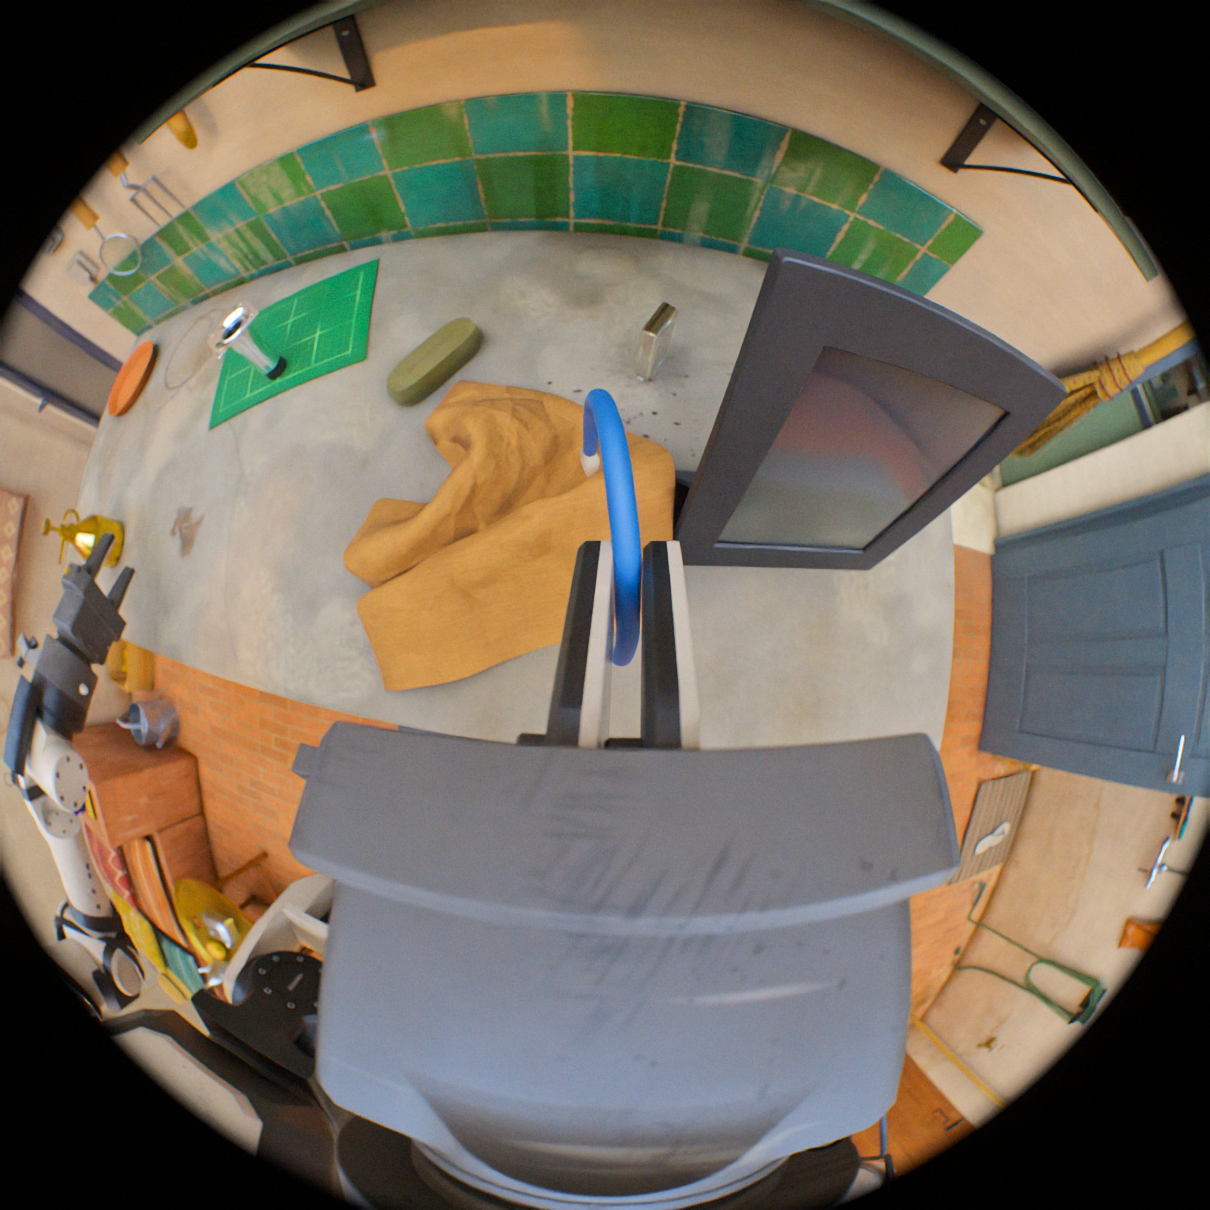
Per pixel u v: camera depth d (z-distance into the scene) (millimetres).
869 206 247
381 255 377
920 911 1147
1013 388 125
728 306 377
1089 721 659
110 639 249
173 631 333
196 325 369
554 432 334
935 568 358
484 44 114
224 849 1106
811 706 344
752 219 323
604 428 101
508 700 339
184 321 371
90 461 347
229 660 333
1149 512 433
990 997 695
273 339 362
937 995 1071
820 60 89
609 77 166
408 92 158
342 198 282
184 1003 583
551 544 285
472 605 312
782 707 343
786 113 172
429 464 354
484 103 190
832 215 281
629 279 377
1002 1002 589
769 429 191
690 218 342
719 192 295
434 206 328
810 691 345
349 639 339
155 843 792
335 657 338
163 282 280
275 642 337
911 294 107
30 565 496
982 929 1066
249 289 374
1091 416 695
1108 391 221
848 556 324
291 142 169
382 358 363
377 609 311
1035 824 1048
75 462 683
